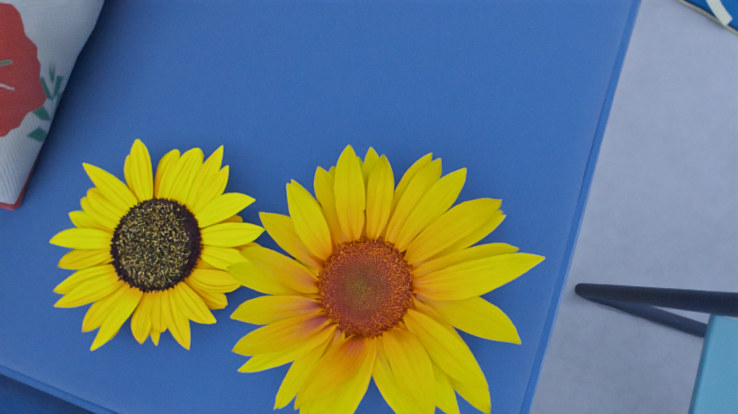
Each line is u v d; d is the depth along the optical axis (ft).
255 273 0.861
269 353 0.817
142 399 0.985
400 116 1.036
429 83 1.041
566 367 2.122
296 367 0.820
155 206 0.935
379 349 0.823
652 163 2.246
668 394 2.066
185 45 1.117
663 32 2.353
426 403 0.728
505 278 0.782
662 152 2.251
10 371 1.035
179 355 0.989
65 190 1.073
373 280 0.844
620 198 2.230
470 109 1.023
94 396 1.003
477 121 1.018
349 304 0.837
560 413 2.091
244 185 1.040
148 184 0.950
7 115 0.888
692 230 2.177
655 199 2.215
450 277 0.809
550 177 0.986
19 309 1.033
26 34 0.859
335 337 0.838
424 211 0.844
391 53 1.062
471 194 0.989
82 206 0.973
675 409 2.054
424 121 1.029
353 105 1.051
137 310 0.923
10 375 1.033
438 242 0.826
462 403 0.923
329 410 0.795
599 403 2.084
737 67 2.290
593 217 2.226
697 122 2.261
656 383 2.078
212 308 0.918
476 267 0.797
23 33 0.853
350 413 0.785
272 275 0.820
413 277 0.842
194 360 0.984
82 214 0.977
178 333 0.897
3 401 1.071
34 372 1.020
